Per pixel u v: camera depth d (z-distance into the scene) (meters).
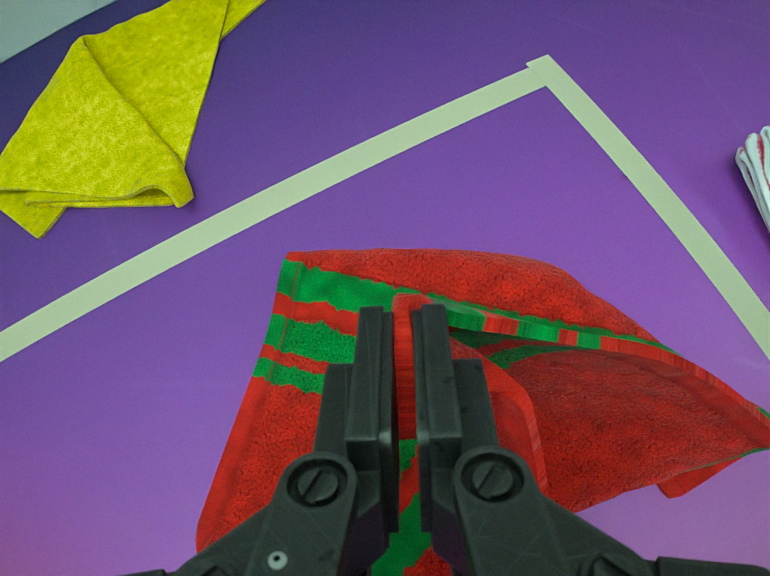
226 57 0.313
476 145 0.273
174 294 0.251
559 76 0.289
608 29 0.304
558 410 0.195
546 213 0.255
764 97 0.277
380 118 0.284
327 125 0.285
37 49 0.338
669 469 0.186
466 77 0.293
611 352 0.147
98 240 0.266
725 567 0.064
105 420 0.228
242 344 0.238
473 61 0.298
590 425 0.192
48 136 0.281
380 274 0.224
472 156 0.271
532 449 0.137
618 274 0.239
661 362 0.151
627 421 0.185
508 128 0.276
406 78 0.295
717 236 0.244
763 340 0.221
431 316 0.106
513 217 0.255
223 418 0.225
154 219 0.269
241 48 0.316
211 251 0.259
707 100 0.278
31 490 0.216
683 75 0.286
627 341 0.147
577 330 0.213
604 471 0.192
